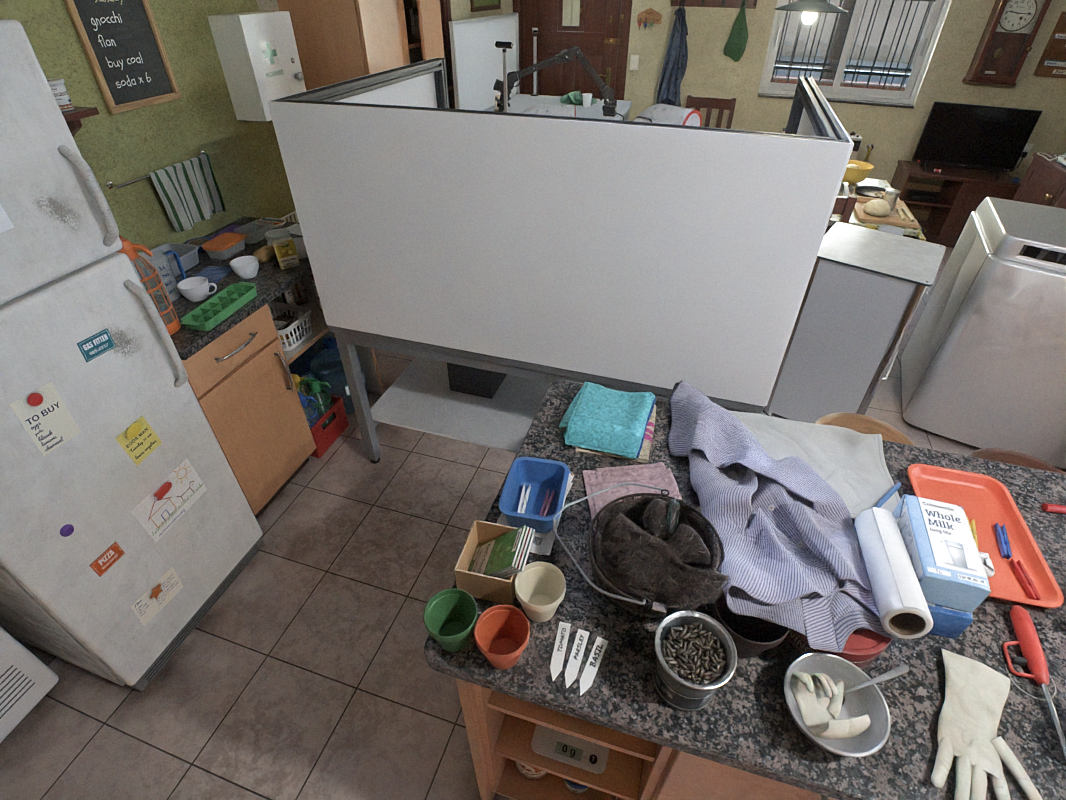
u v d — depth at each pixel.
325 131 1.498
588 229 1.436
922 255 2.082
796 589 0.781
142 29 1.818
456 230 1.559
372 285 1.775
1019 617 0.842
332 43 2.393
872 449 1.157
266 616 1.819
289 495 2.246
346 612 1.835
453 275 1.654
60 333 1.199
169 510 1.575
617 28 4.472
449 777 1.453
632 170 1.312
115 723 1.542
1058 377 2.128
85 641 1.393
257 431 1.962
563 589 0.847
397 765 1.474
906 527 0.880
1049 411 2.212
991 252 2.106
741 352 1.511
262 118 2.244
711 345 1.527
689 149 1.245
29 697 1.531
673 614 0.773
